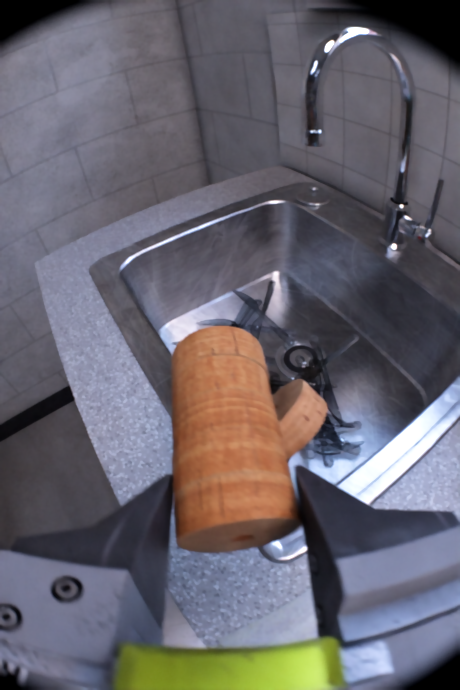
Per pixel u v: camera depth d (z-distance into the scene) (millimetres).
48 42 521
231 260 674
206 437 121
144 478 330
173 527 296
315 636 212
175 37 680
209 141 978
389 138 447
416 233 435
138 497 109
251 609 239
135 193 1041
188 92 855
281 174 710
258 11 435
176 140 971
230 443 117
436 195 371
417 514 75
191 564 272
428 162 410
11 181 785
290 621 225
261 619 230
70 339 464
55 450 1371
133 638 59
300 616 227
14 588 58
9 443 1414
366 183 564
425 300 449
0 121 633
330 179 643
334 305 661
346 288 605
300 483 114
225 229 620
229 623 233
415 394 525
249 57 577
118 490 325
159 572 91
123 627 56
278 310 679
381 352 586
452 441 302
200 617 239
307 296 694
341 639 53
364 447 487
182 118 919
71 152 829
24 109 649
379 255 495
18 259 969
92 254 592
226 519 98
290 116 615
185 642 298
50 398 1433
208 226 598
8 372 1225
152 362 415
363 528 76
